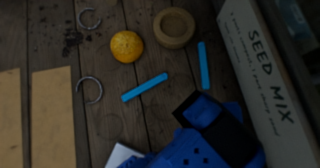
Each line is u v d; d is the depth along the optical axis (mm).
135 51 381
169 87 386
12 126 368
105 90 387
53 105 378
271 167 312
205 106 143
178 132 132
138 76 394
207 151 113
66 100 381
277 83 254
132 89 386
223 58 401
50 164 347
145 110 374
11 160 350
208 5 440
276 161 295
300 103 232
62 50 413
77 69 401
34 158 351
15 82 394
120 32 392
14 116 373
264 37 261
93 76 396
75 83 393
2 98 385
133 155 332
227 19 359
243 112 369
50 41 422
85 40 421
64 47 414
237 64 359
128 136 360
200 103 151
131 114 372
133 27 427
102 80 393
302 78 232
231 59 380
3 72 402
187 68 397
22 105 381
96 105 379
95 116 372
